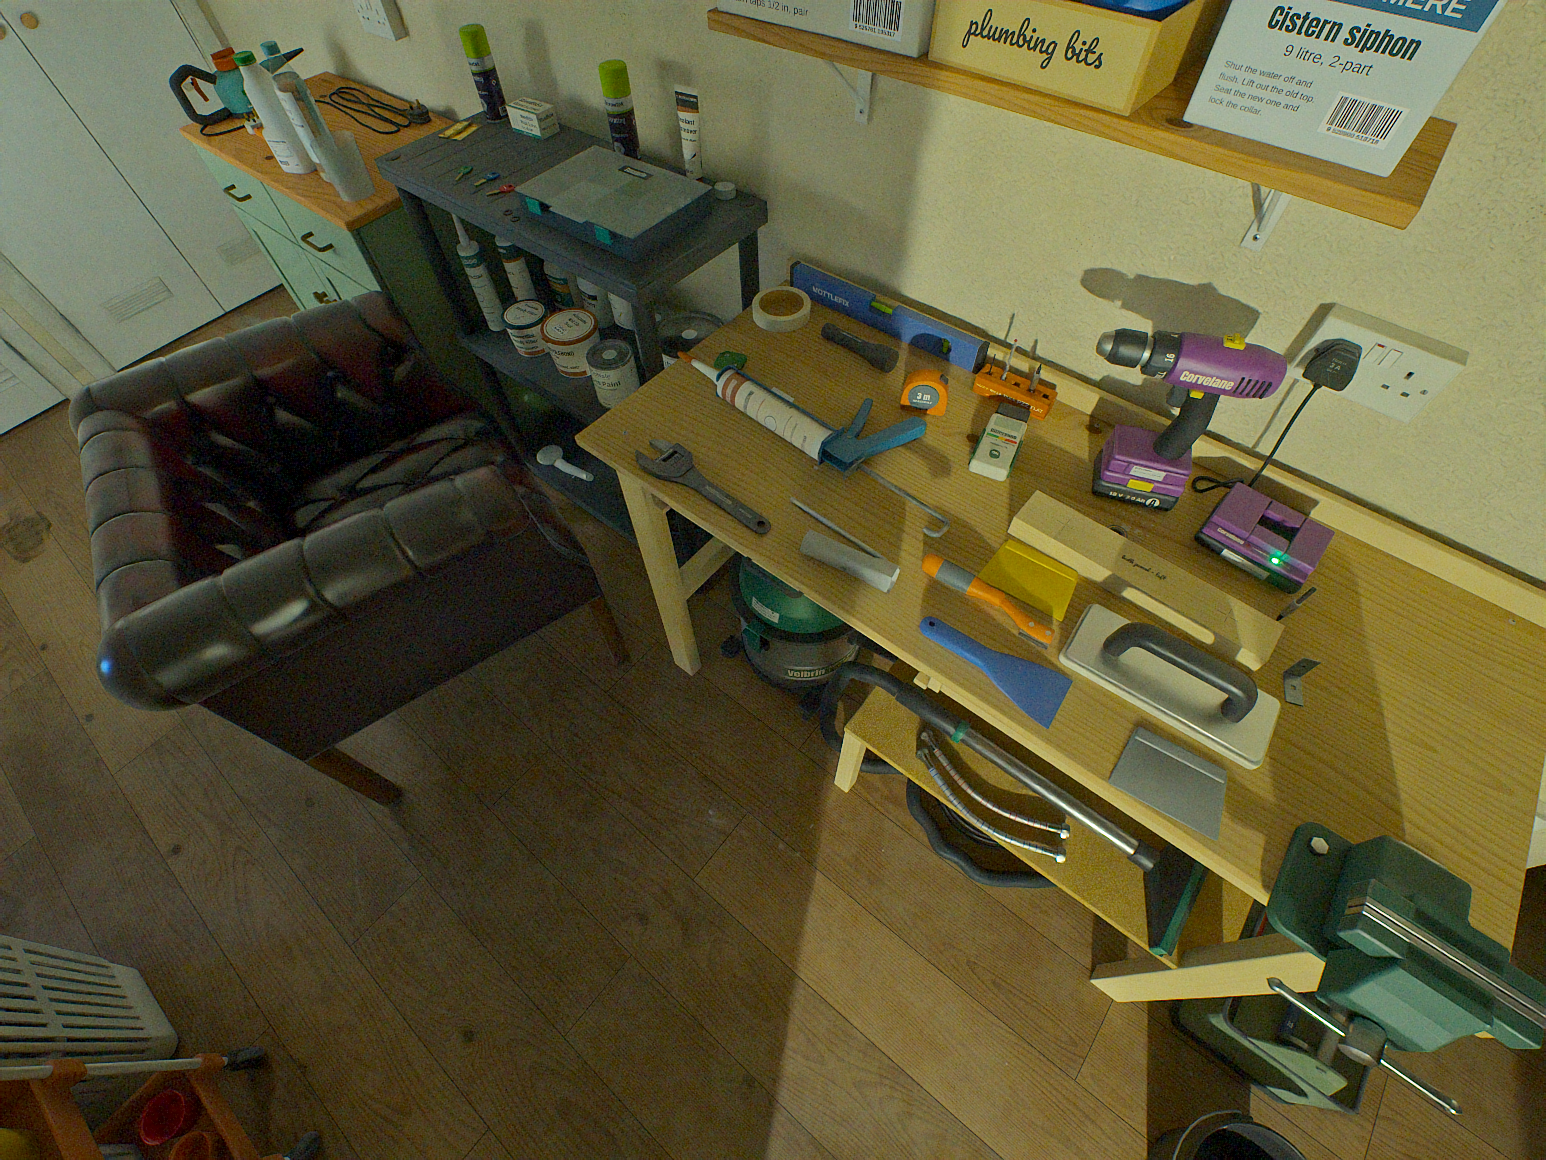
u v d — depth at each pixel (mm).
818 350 1153
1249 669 792
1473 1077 1201
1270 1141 1036
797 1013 1302
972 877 1412
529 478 1498
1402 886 593
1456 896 589
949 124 928
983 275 1051
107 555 1004
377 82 1802
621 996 1326
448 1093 1240
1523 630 818
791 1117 1210
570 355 1509
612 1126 1209
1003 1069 1242
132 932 1403
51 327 2245
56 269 2189
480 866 1470
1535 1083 1190
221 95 1677
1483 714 758
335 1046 1284
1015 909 1395
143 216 2298
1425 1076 1206
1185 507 941
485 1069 1261
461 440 1557
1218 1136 1140
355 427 1464
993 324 1098
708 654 1751
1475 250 665
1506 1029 491
